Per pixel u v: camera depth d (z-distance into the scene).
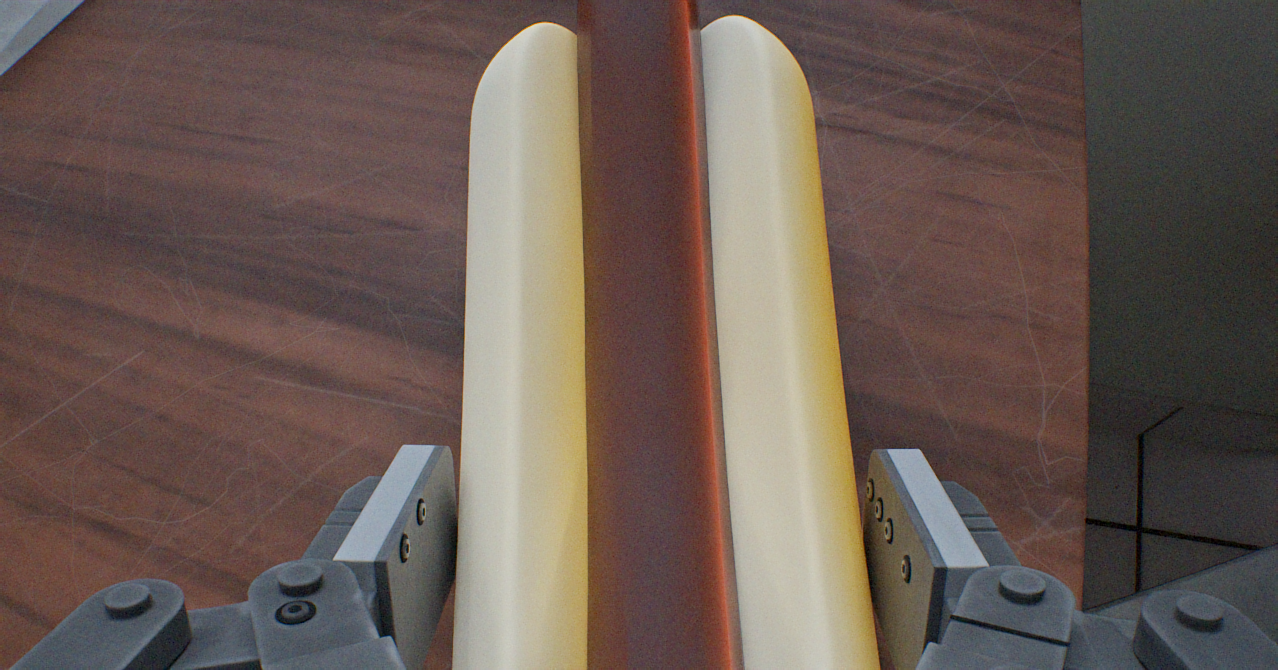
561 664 0.129
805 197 0.158
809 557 0.131
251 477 0.182
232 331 0.194
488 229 0.156
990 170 0.206
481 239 0.157
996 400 0.186
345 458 0.183
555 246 0.156
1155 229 0.638
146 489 0.181
